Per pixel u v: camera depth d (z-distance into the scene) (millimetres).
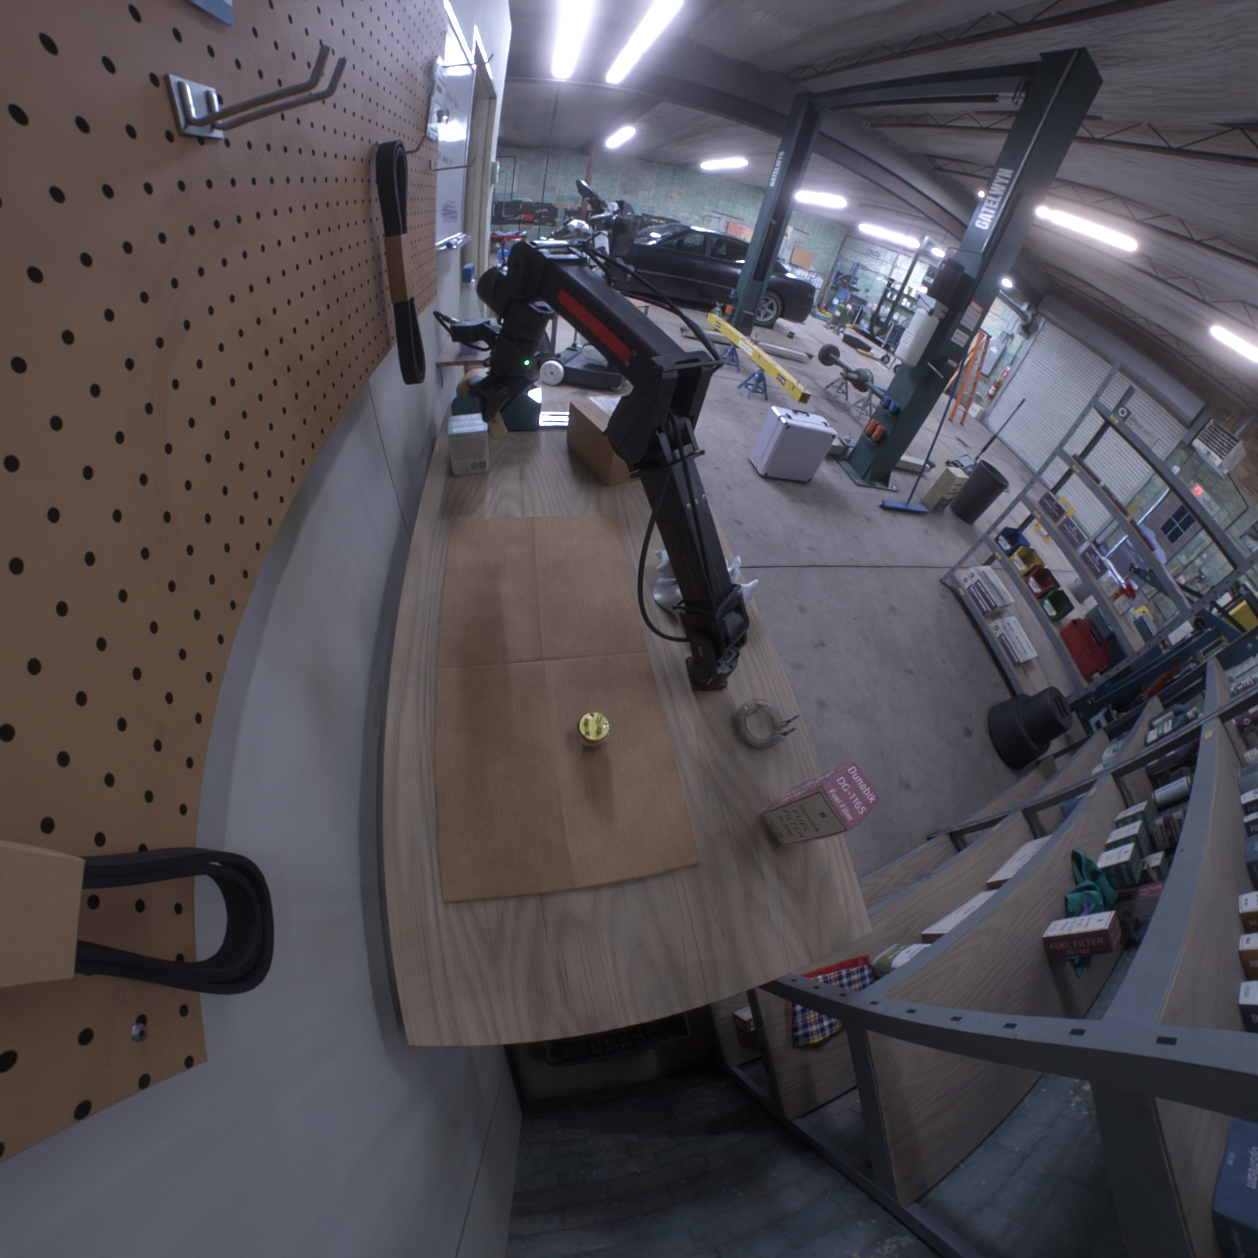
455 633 564
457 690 516
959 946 401
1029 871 485
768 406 3501
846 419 3838
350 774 412
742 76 1879
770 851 463
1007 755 1605
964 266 1523
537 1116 575
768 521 2356
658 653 611
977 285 1520
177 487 123
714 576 469
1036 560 1862
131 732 89
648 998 340
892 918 740
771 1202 213
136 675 98
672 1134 473
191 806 118
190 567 140
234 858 108
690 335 4418
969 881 802
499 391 474
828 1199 187
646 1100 644
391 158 211
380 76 133
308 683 346
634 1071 775
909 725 1679
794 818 427
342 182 183
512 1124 481
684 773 511
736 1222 186
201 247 82
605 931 382
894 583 2275
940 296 1686
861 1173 214
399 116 210
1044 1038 120
